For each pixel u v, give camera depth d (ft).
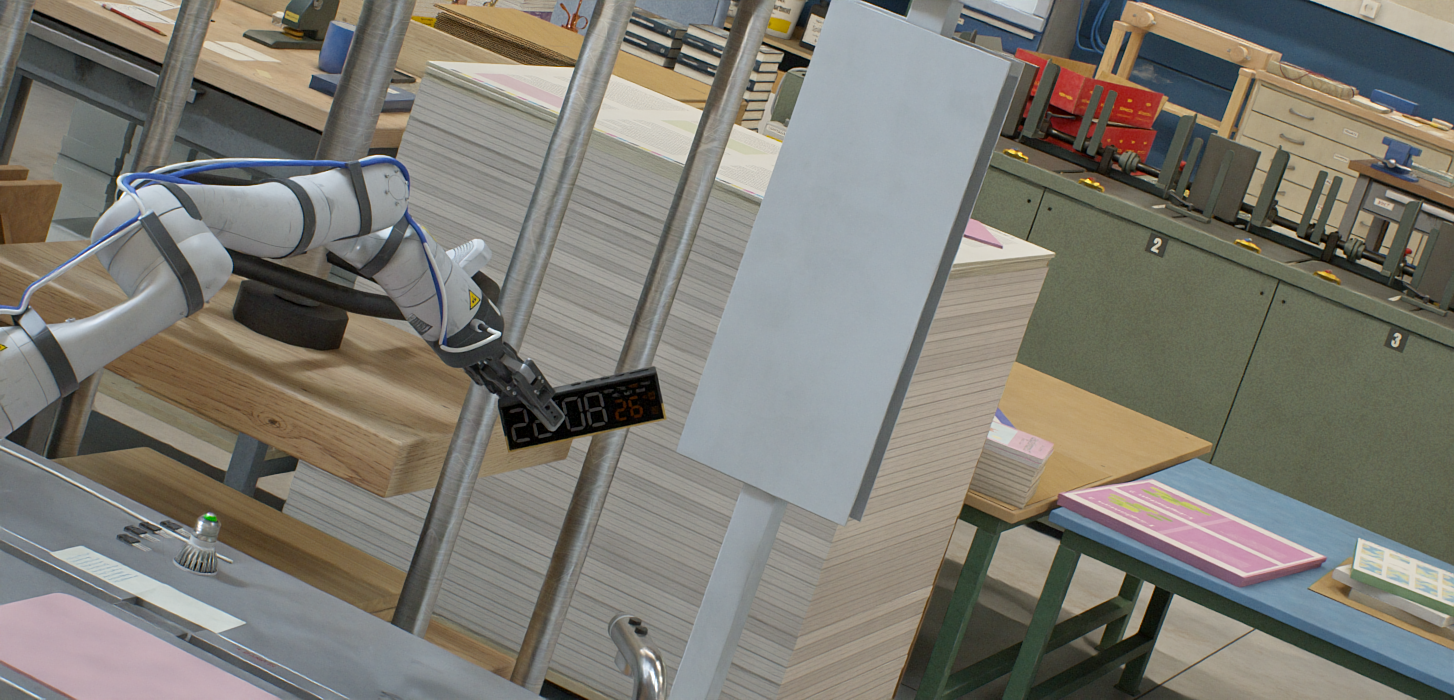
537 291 12.021
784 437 10.996
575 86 11.850
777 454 11.009
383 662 11.164
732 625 11.128
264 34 20.772
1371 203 40.053
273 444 12.344
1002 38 51.556
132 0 20.660
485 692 11.216
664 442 18.513
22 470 11.872
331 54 20.439
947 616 20.752
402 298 10.504
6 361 9.139
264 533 13.535
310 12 21.028
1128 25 50.323
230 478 19.750
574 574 13.463
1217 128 49.844
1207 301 27.566
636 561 18.616
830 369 10.918
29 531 11.251
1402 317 26.916
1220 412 27.577
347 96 12.920
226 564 11.614
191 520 13.379
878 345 10.848
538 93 19.192
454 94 18.897
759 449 11.033
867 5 10.950
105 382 20.099
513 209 18.794
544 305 18.754
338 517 19.353
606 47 11.806
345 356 13.103
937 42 10.709
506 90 18.891
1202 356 27.609
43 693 9.866
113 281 13.023
